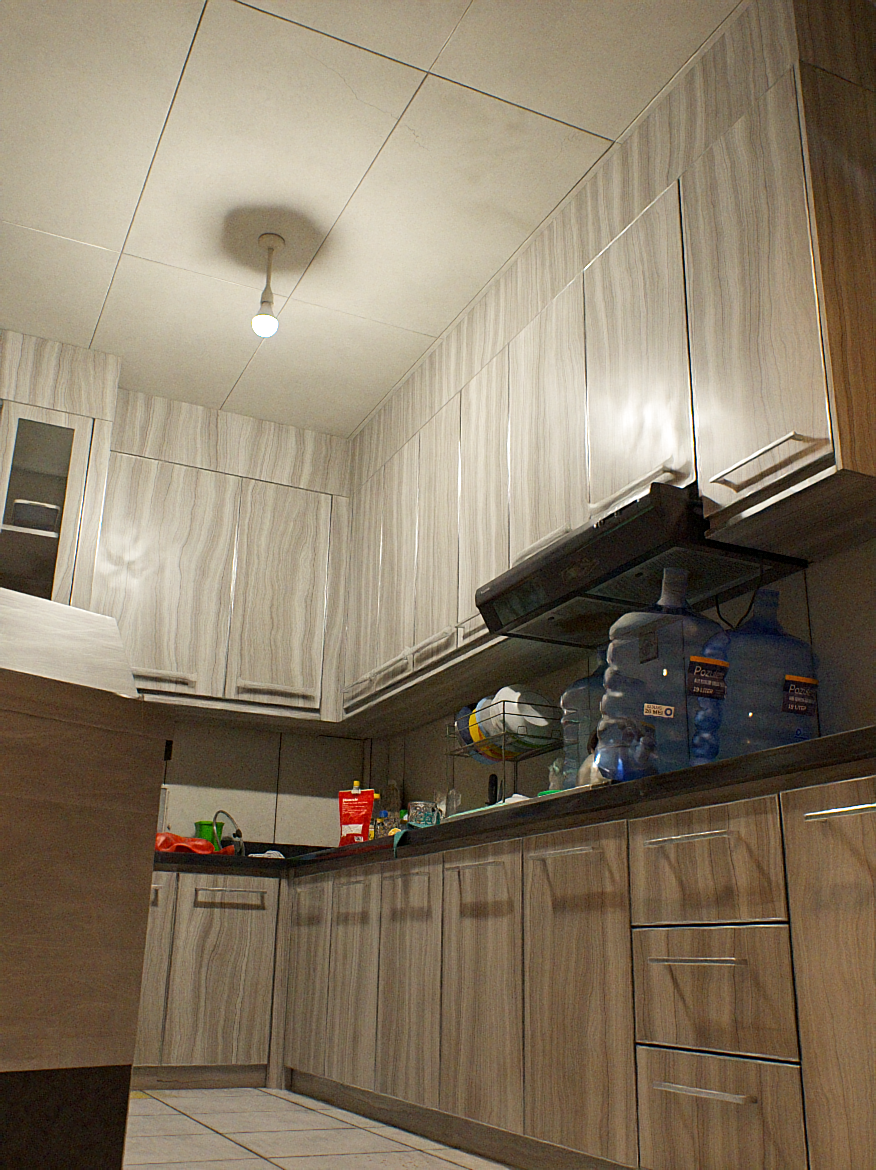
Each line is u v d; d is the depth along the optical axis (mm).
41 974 1922
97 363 4456
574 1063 2314
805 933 1787
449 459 4085
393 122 3219
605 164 3355
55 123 3254
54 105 3185
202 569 4680
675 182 2976
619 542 2765
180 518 4704
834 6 2705
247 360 4520
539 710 3542
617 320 3140
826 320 2353
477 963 2759
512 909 2644
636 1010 2153
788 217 2520
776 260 2535
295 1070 3921
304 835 4900
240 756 4879
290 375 4628
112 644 2408
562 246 3530
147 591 4552
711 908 2001
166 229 3718
